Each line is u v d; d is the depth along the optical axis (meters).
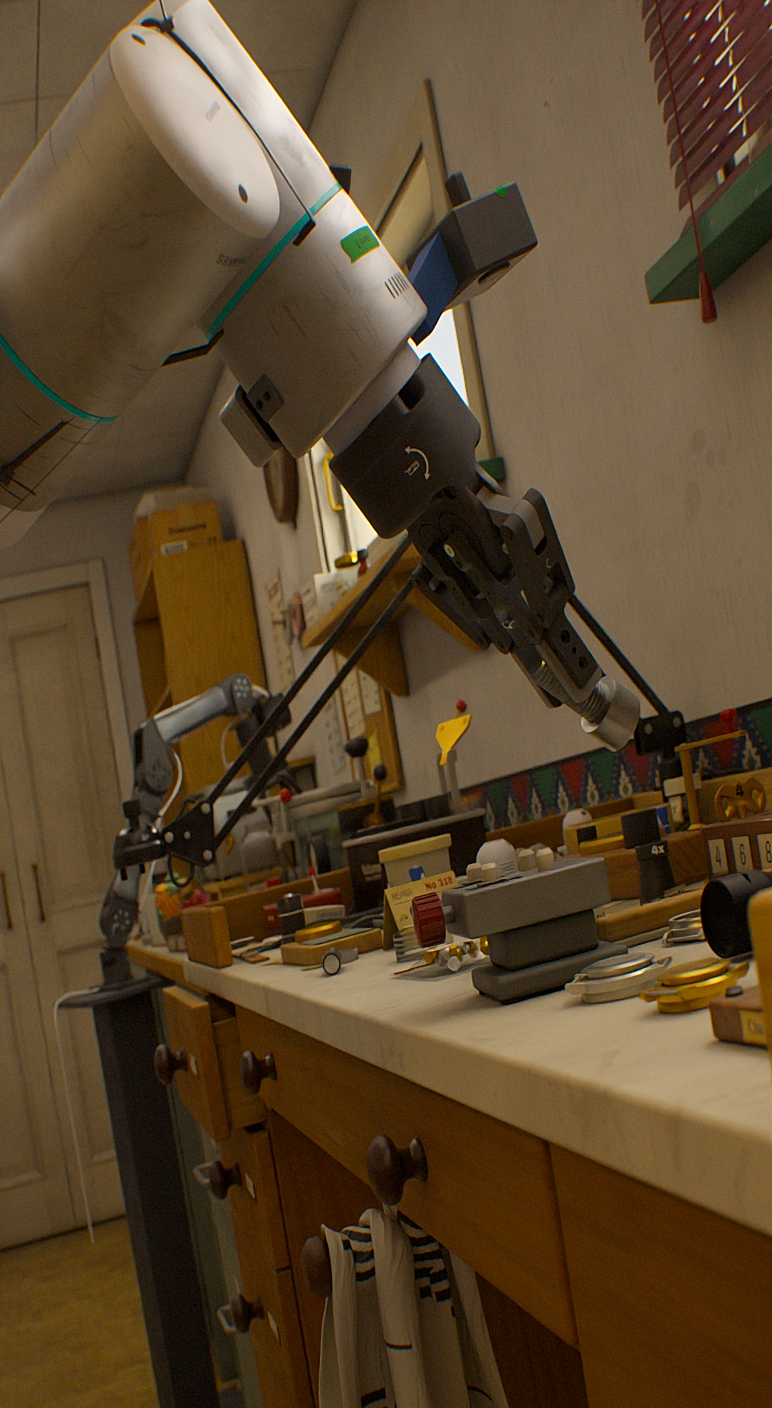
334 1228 1.373
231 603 4.190
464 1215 0.659
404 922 1.118
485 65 1.920
